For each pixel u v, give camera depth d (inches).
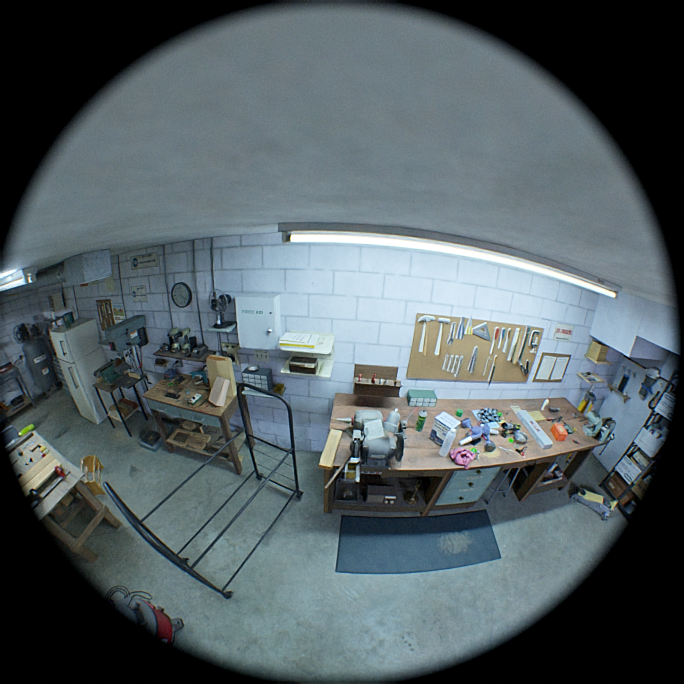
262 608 38.63
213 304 73.76
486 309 73.25
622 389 65.96
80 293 88.48
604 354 63.85
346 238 43.15
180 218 24.50
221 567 48.88
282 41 2.26
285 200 20.97
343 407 82.18
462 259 68.38
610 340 56.27
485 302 72.43
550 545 45.29
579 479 67.74
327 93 4.37
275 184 14.85
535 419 69.47
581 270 35.91
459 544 57.87
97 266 39.71
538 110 2.84
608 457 67.09
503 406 80.38
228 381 79.81
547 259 38.27
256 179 13.19
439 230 36.72
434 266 70.49
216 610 34.71
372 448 55.00
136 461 80.27
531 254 38.69
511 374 79.97
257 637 29.86
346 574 52.18
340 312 79.43
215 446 91.09
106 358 102.62
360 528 68.83
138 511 58.00
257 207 24.03
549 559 40.54
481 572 45.59
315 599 43.52
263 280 77.83
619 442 62.46
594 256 17.07
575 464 62.27
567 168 4.76
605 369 73.61
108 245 35.13
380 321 79.17
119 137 4.10
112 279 82.94
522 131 4.04
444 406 82.65
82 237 18.29
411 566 53.12
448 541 59.95
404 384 87.02
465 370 81.41
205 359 82.88
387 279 73.83
